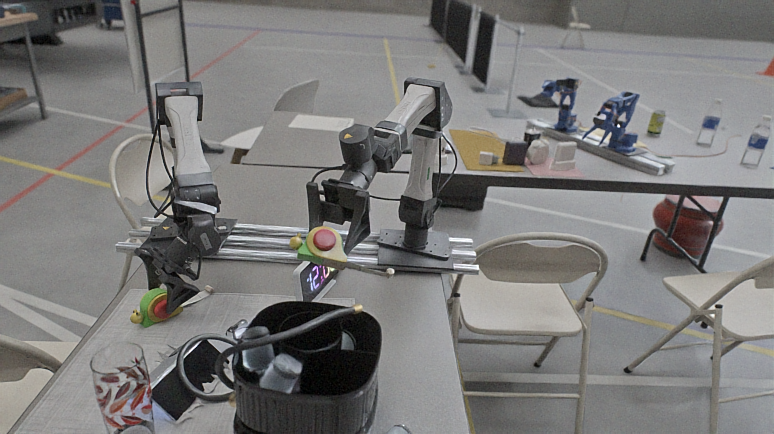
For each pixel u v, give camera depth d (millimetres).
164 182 2129
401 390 1000
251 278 1305
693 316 1838
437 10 11874
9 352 1063
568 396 1755
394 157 1094
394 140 1087
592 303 1726
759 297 1947
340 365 826
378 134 1124
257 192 1767
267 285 1282
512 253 1534
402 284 1325
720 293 1726
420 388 1008
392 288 1306
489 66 6778
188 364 972
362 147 993
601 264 1613
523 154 2148
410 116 1146
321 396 721
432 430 920
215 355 1019
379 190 1849
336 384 826
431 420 939
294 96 2922
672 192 2156
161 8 3384
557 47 11206
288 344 849
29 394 1319
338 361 810
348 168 1037
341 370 831
